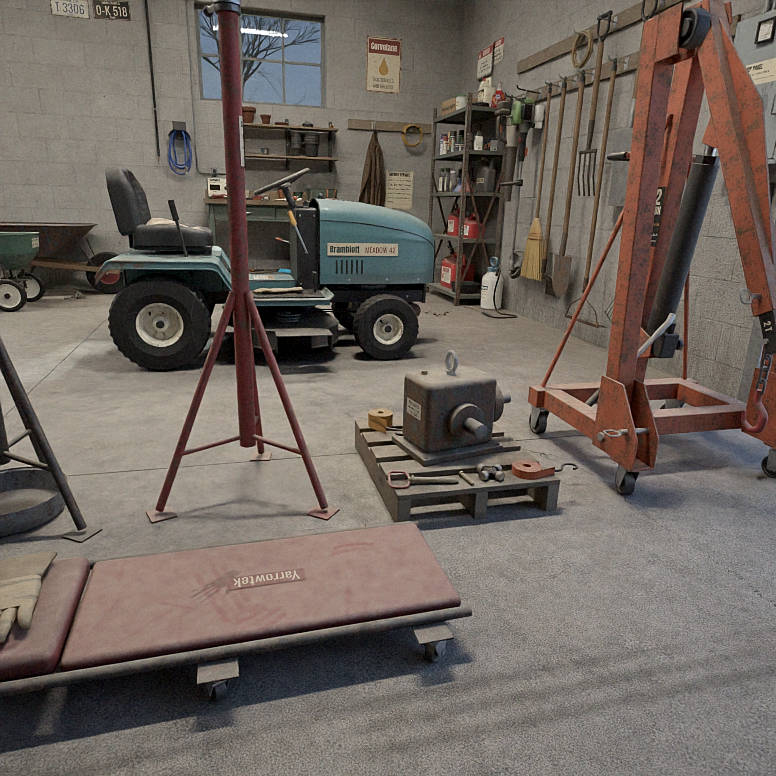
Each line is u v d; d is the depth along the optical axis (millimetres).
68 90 5198
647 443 1783
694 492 1884
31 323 4095
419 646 1190
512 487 1680
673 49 1516
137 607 1124
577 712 1044
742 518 1730
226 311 1600
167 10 5208
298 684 1087
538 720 1025
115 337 2916
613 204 3548
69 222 5446
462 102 5115
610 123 3694
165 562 1265
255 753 949
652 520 1704
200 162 5631
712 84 1771
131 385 2799
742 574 1460
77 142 5330
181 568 1246
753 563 1507
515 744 978
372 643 1194
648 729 1014
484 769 933
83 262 5420
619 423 1794
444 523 1656
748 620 1294
